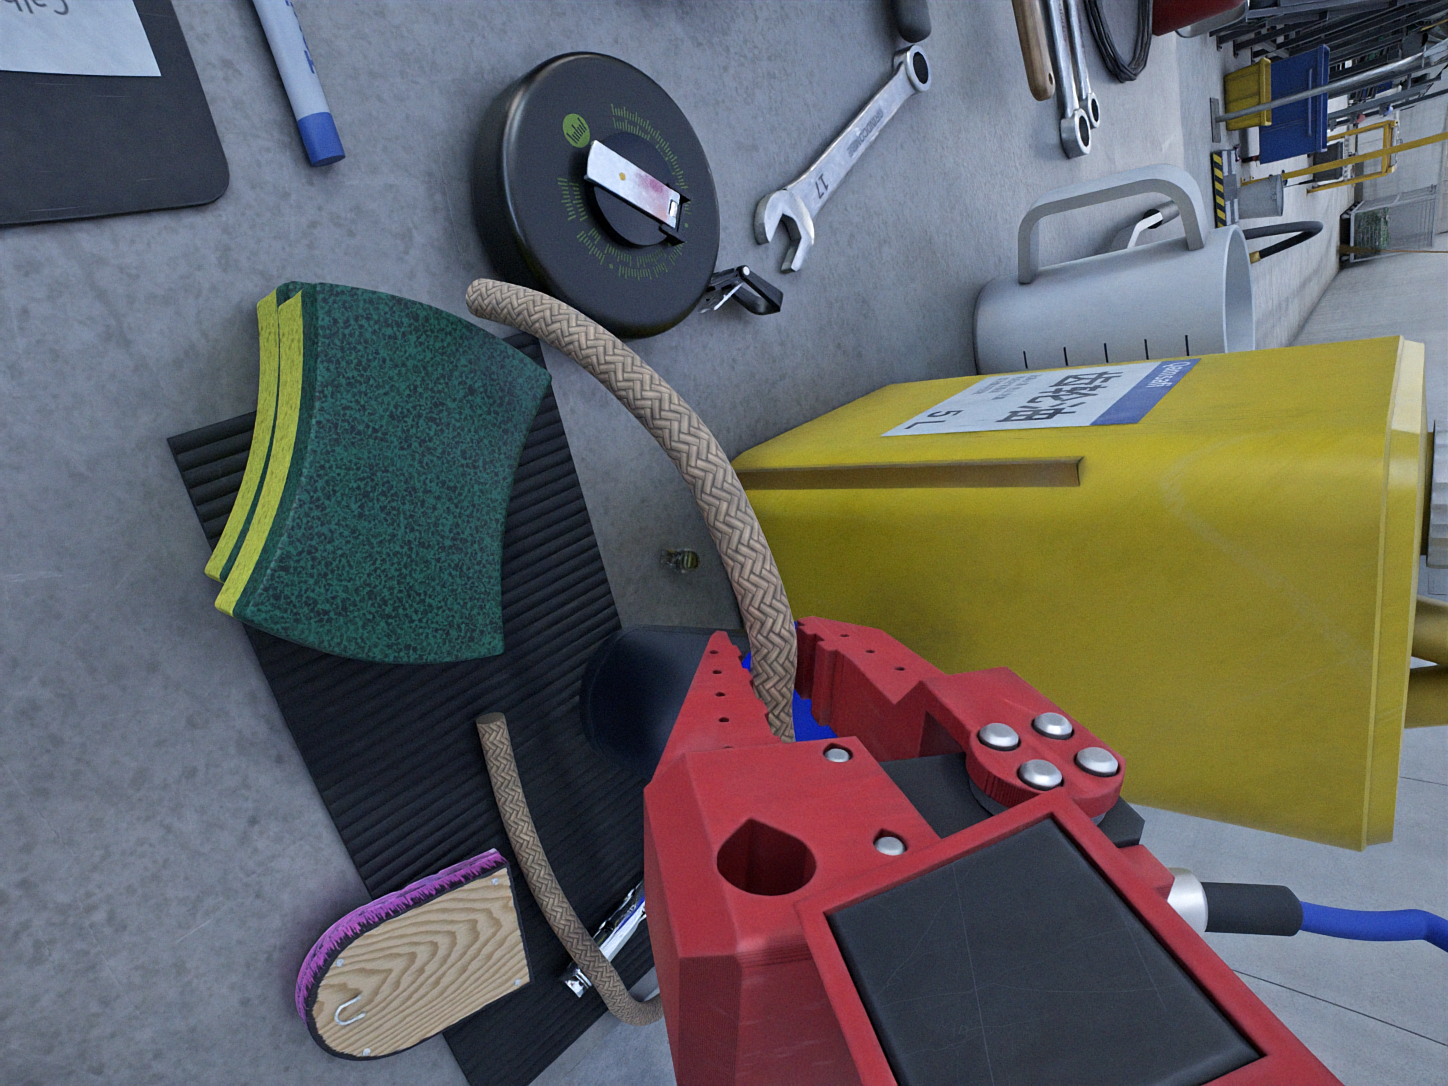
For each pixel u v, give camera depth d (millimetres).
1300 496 204
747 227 368
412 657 199
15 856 184
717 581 364
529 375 220
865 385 443
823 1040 90
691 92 339
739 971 84
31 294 181
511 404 217
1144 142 845
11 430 180
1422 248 11724
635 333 292
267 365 212
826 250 413
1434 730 2364
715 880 94
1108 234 752
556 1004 304
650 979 345
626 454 323
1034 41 520
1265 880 2018
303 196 227
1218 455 221
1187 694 243
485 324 274
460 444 206
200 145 203
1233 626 226
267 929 228
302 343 184
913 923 73
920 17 441
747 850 106
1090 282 479
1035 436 272
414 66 248
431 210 257
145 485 202
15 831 183
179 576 209
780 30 380
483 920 261
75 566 191
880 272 451
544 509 292
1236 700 233
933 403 368
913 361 480
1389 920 105
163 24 195
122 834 200
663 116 294
